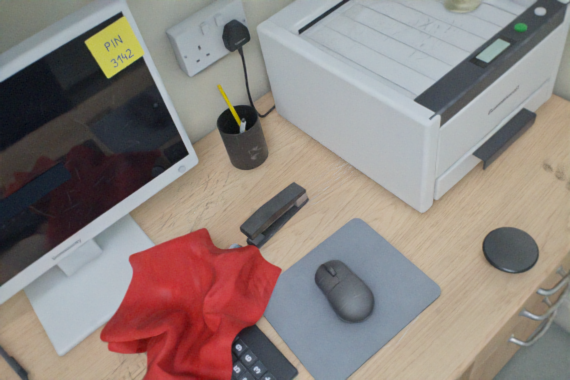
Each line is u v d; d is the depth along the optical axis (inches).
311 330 29.55
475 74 28.41
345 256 32.23
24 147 25.49
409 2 35.89
